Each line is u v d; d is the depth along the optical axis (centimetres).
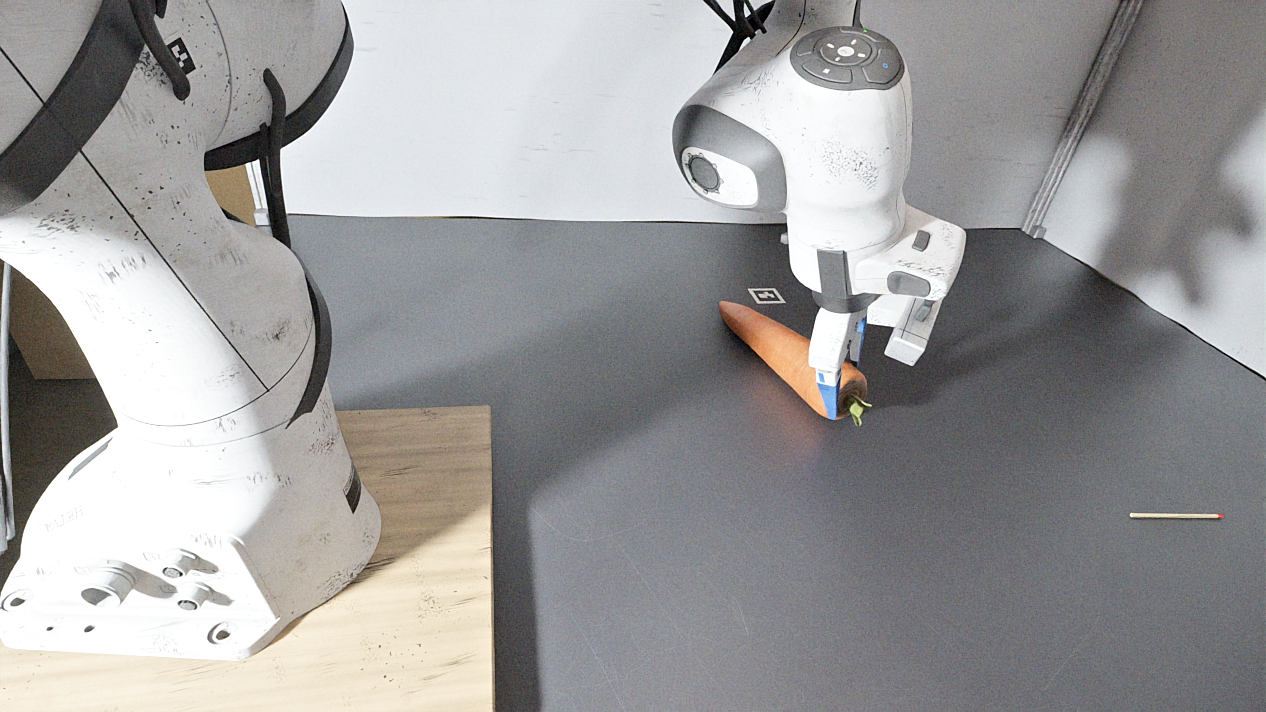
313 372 39.6
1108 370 85.0
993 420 73.4
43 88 22.3
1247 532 62.8
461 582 47.5
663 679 44.9
